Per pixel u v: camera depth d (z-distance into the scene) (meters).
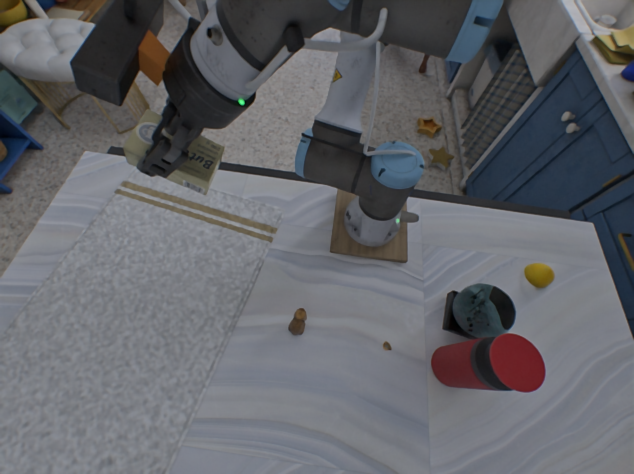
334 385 0.501
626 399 0.518
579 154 0.935
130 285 0.554
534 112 1.165
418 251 0.628
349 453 0.459
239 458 0.448
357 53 0.412
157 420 0.460
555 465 0.467
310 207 0.662
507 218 0.681
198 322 0.531
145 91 1.978
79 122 1.817
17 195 1.558
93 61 0.202
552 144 1.048
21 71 1.419
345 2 0.189
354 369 0.514
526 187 1.162
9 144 1.599
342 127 0.446
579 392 0.519
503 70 1.387
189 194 0.654
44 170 1.640
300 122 1.930
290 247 0.614
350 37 0.406
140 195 0.646
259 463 0.446
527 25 1.221
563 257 0.642
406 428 0.478
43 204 1.543
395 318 0.559
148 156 0.287
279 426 0.469
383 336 0.543
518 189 1.208
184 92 0.242
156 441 0.448
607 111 0.852
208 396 0.482
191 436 0.457
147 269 0.570
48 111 1.844
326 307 0.561
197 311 0.539
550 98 1.088
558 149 1.015
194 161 0.347
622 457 0.478
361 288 0.582
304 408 0.483
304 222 0.644
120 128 1.814
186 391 0.480
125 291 0.548
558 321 0.575
